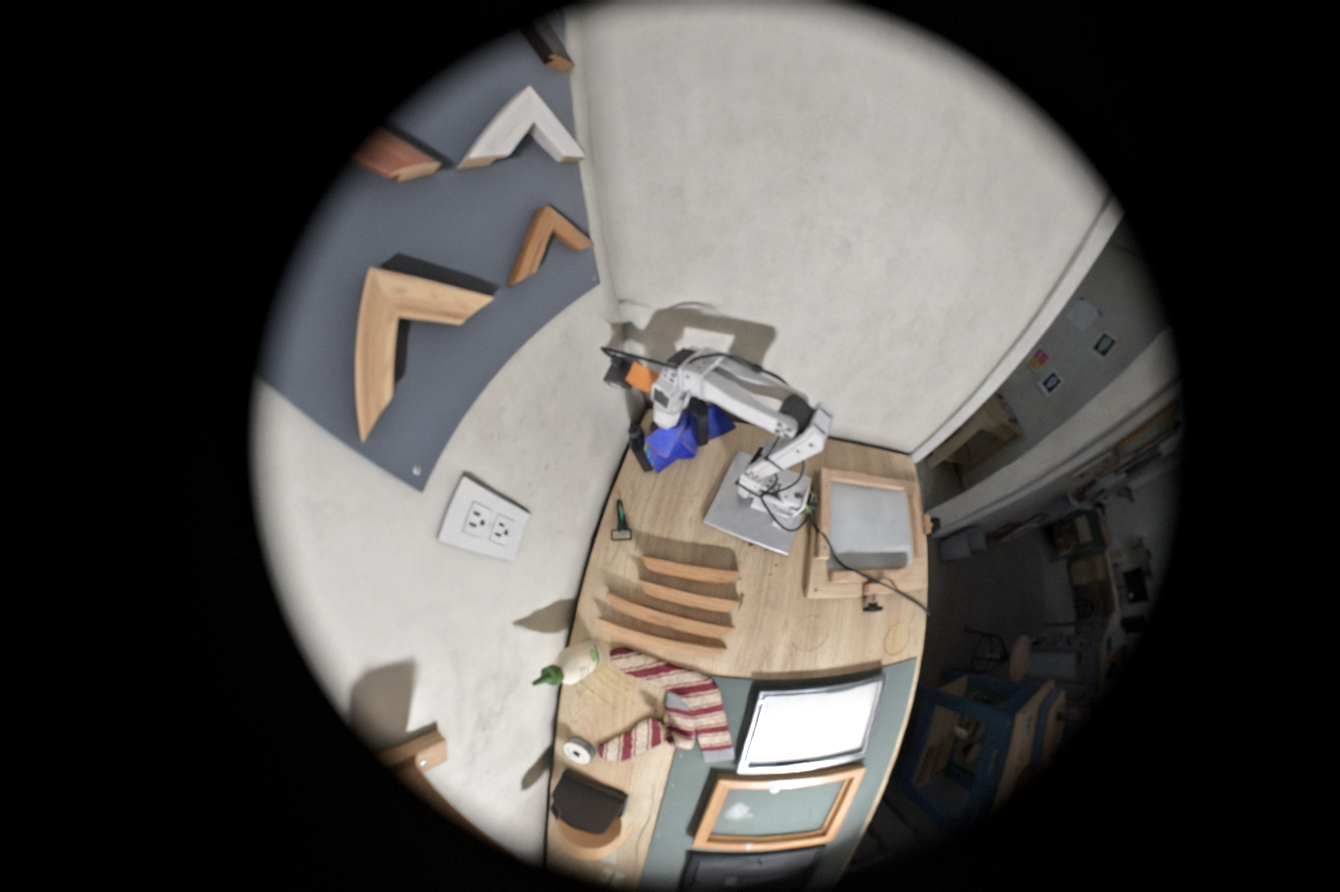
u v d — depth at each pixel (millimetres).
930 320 227
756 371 240
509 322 140
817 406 221
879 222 147
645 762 113
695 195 173
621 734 149
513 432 190
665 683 228
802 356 371
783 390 233
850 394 413
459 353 97
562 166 83
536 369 206
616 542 376
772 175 136
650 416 536
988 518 762
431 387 78
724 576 337
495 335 129
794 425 208
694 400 396
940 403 348
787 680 235
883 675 200
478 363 120
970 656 505
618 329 362
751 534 388
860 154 80
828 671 239
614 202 176
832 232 184
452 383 98
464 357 104
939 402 347
